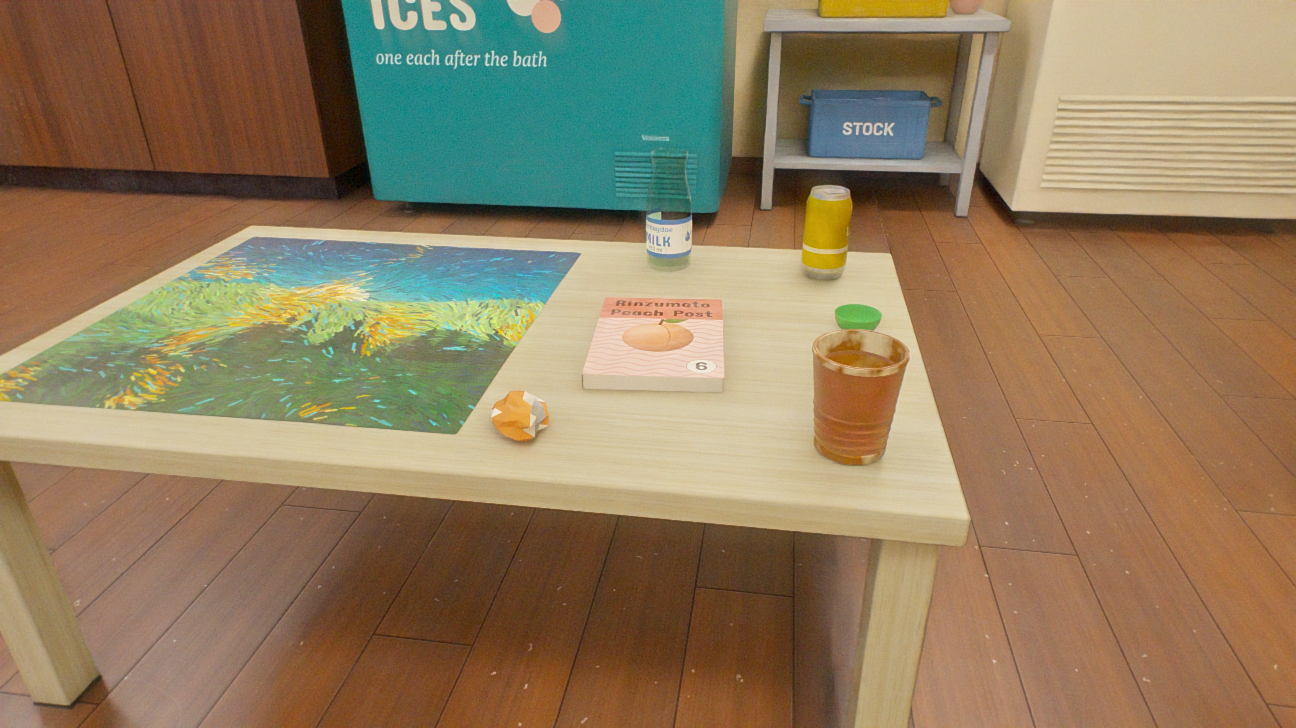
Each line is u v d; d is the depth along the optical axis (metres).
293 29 2.316
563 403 0.736
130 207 2.529
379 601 1.014
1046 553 1.083
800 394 0.747
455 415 0.718
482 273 1.024
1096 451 1.295
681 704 0.874
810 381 0.769
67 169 2.696
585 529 1.133
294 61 2.356
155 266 2.070
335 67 2.493
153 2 2.345
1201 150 2.109
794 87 2.684
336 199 2.593
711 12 2.034
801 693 0.885
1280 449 1.297
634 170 2.237
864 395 0.609
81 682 0.888
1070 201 2.216
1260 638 0.953
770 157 2.380
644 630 0.967
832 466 0.645
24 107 2.554
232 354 0.828
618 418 0.712
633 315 0.869
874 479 0.629
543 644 0.950
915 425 0.698
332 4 2.457
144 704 0.883
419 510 1.175
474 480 0.642
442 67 2.198
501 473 0.640
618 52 2.110
